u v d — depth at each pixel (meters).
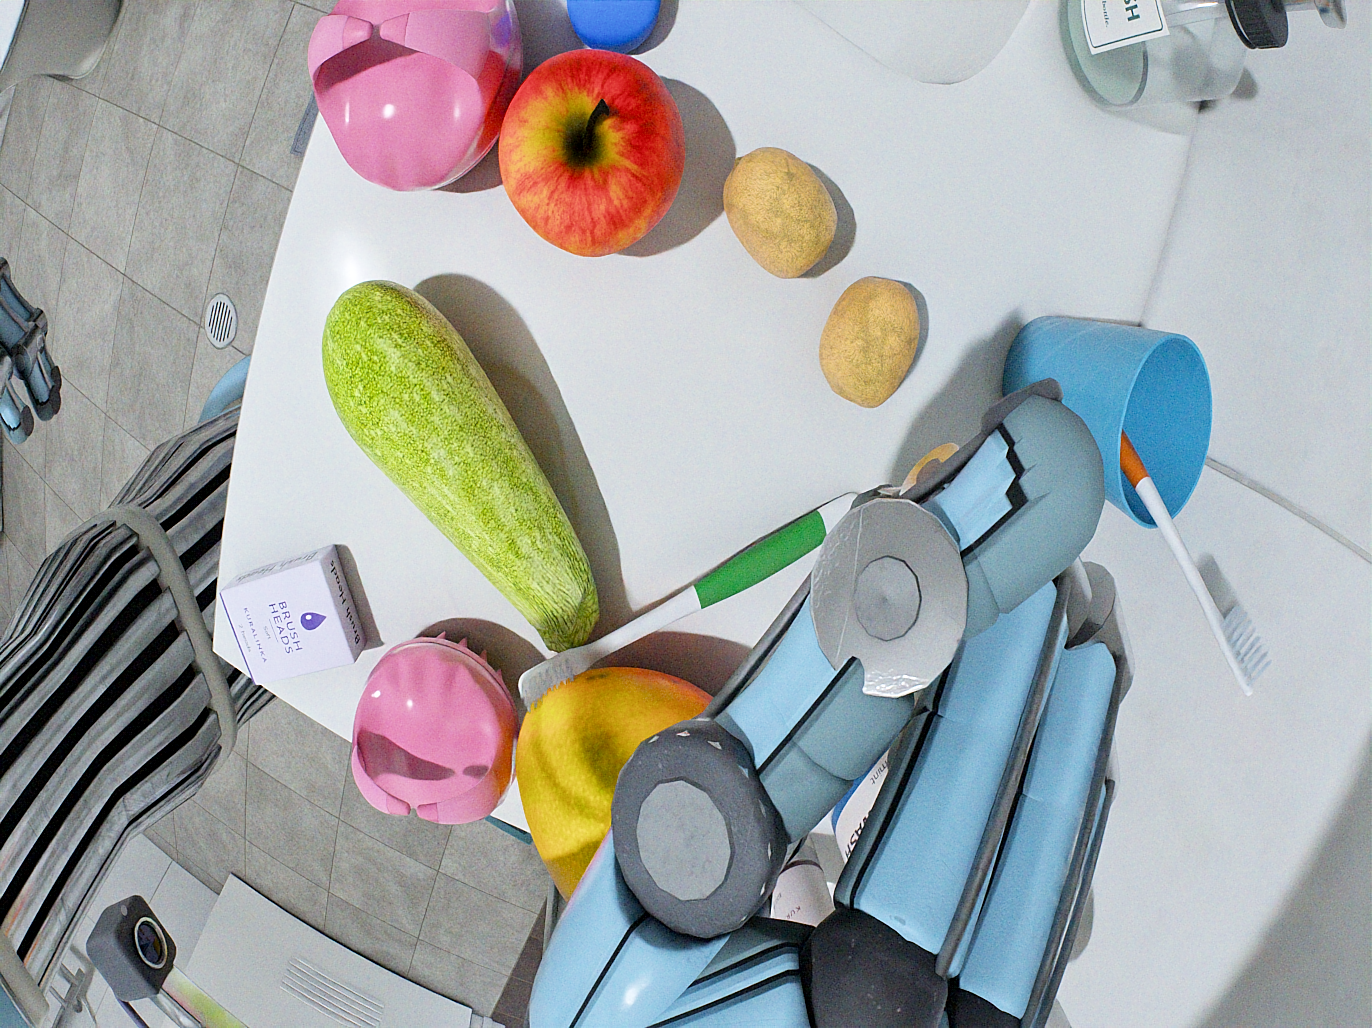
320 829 1.346
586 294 0.266
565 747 0.243
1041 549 0.058
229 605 0.266
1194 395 0.211
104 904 1.030
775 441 0.292
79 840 0.285
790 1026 0.054
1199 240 0.258
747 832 0.065
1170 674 0.220
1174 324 0.271
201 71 0.850
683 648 0.317
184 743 0.456
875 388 0.243
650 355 0.276
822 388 0.288
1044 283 0.283
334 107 0.191
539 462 0.284
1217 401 0.230
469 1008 1.561
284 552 0.282
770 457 0.294
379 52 0.185
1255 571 0.187
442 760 0.264
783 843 0.068
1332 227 0.157
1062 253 0.280
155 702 0.436
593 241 0.212
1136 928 0.184
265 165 0.936
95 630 0.366
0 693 0.237
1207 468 0.229
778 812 0.067
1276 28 0.122
